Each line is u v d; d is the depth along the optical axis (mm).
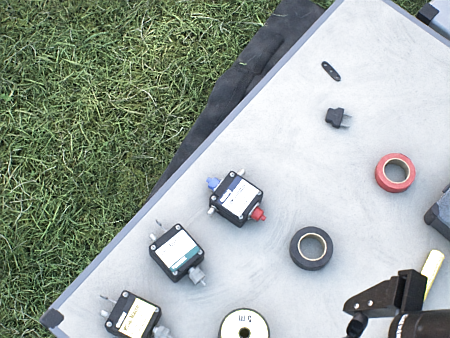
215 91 2009
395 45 1304
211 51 2106
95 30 2113
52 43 2086
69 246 1882
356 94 1267
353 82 1275
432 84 1280
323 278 1154
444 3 1419
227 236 1171
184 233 1133
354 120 1250
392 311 862
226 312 1130
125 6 2139
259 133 1234
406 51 1301
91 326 1114
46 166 1965
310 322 1130
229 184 1164
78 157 1978
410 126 1251
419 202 1205
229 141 1227
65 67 2069
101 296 1108
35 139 1955
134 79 2062
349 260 1166
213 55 2098
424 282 862
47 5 2120
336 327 1129
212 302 1134
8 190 1938
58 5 2131
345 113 1246
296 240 1154
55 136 1996
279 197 1197
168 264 1115
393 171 1221
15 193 1931
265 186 1203
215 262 1156
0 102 2016
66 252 1888
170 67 2081
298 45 1295
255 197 1158
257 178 1207
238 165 1213
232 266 1155
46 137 1973
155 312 1092
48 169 1935
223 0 2166
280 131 1237
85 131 1986
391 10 1328
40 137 1974
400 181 1216
